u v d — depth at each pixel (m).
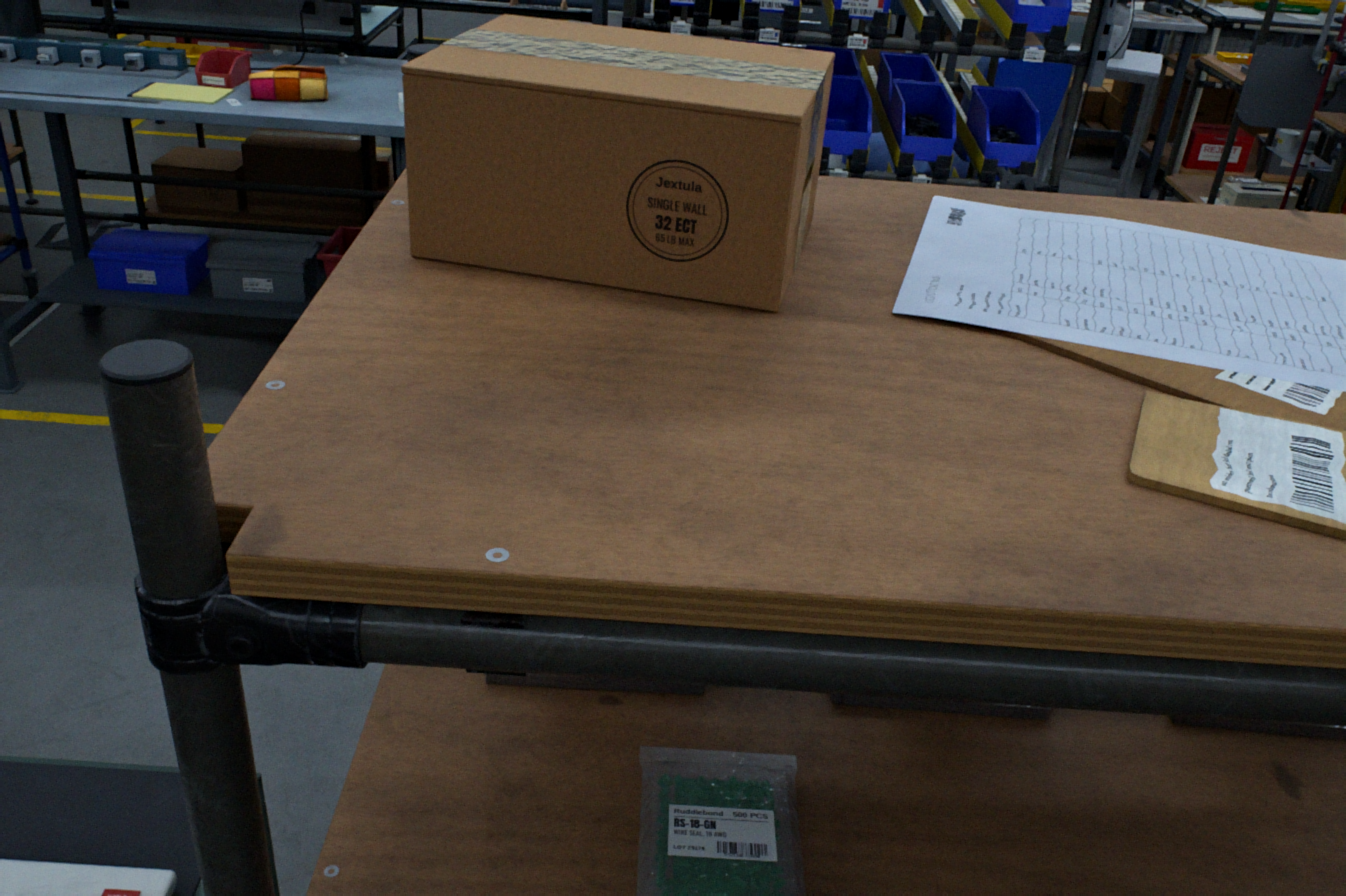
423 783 0.723
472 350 0.547
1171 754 0.790
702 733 0.777
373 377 0.518
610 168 0.589
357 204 4.232
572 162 0.591
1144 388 0.561
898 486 0.469
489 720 0.774
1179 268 0.695
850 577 0.414
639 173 0.586
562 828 0.701
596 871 0.676
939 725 0.799
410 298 0.593
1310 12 5.804
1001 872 0.695
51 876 0.988
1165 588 0.421
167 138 5.708
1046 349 0.592
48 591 2.729
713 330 0.584
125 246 3.677
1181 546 0.445
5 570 2.784
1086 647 0.414
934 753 0.776
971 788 0.751
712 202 0.585
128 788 1.103
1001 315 0.616
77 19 3.858
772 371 0.550
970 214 0.765
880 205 0.770
